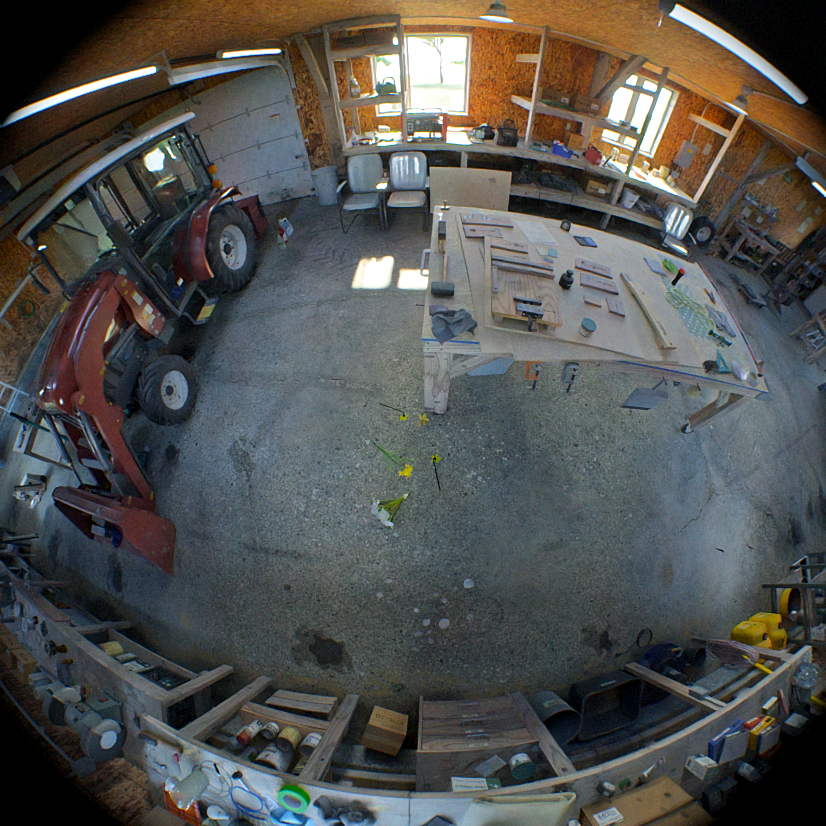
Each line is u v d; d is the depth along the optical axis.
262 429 2.143
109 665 0.720
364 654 1.476
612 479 1.885
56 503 1.315
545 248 1.478
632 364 1.194
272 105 2.296
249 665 1.390
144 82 0.839
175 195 1.867
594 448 1.992
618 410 2.112
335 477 1.979
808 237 2.176
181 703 0.945
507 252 1.419
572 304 1.278
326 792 0.480
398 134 2.746
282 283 2.855
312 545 1.787
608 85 1.639
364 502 1.905
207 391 2.318
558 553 1.704
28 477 1.628
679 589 1.459
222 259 2.308
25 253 2.098
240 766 0.496
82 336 1.110
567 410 2.128
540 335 1.201
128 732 0.533
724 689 0.835
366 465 2.010
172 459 2.049
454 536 1.797
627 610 1.468
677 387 2.188
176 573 1.645
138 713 0.608
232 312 2.729
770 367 2.299
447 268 1.401
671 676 1.028
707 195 2.738
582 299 1.295
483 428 2.093
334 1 0.674
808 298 2.981
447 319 1.224
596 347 1.177
